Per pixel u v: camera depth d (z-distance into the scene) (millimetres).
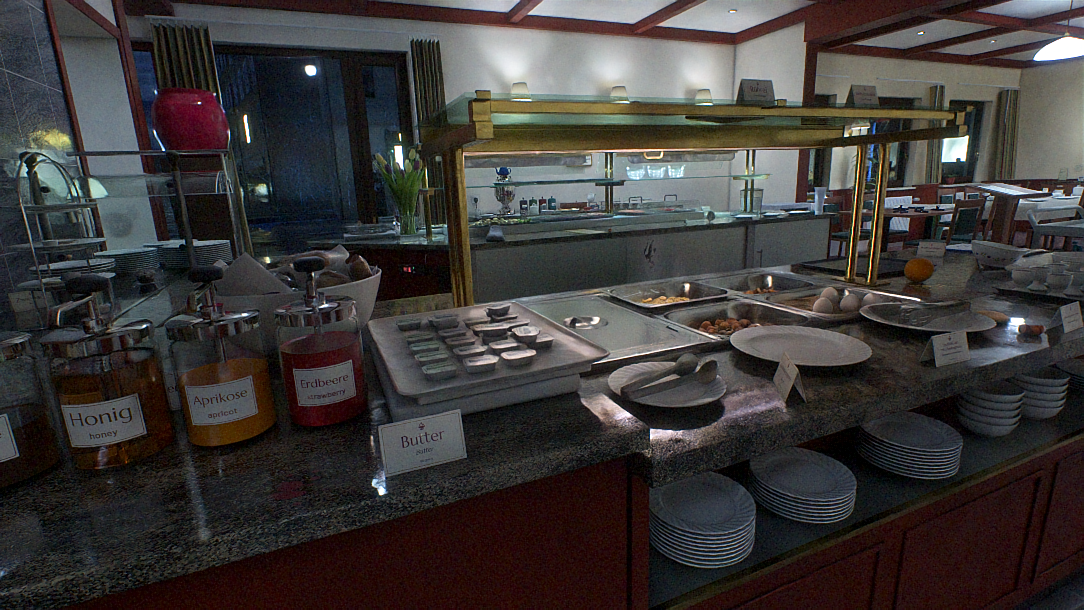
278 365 914
